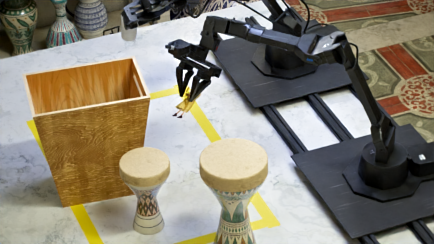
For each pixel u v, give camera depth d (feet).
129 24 11.082
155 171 10.220
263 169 9.860
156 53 12.954
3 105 12.238
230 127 11.868
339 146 11.392
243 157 9.973
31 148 11.655
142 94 10.574
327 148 11.371
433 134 15.873
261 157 9.968
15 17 14.172
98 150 10.625
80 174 10.745
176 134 11.792
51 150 10.486
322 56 10.318
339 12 18.377
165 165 10.283
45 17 15.198
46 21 15.235
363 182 10.910
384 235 10.555
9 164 11.460
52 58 12.916
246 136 11.746
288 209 10.863
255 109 12.101
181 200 10.992
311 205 10.901
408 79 16.906
